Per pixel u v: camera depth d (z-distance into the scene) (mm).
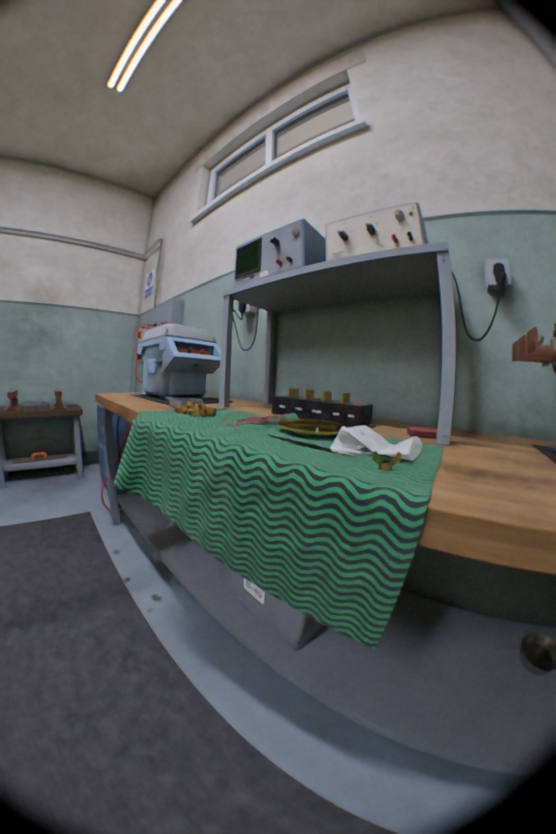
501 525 142
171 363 952
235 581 692
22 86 515
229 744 295
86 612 627
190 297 1629
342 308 883
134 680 435
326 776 196
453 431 567
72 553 915
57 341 1781
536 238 360
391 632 498
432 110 483
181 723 337
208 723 349
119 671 449
